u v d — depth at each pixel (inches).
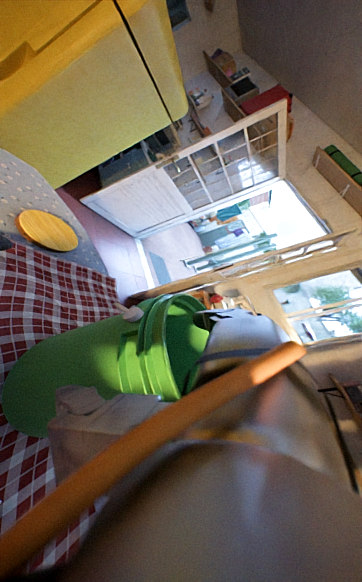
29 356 8.41
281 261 73.00
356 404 52.73
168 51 27.33
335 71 69.25
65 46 21.90
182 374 10.82
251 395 2.03
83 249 16.14
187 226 278.72
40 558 6.76
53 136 34.65
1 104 25.13
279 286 74.96
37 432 7.36
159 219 95.00
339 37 62.16
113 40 22.49
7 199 12.21
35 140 33.70
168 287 72.73
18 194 13.10
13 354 8.78
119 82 28.90
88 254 16.39
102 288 15.86
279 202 432.62
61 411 3.38
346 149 79.54
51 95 26.23
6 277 10.02
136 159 90.81
